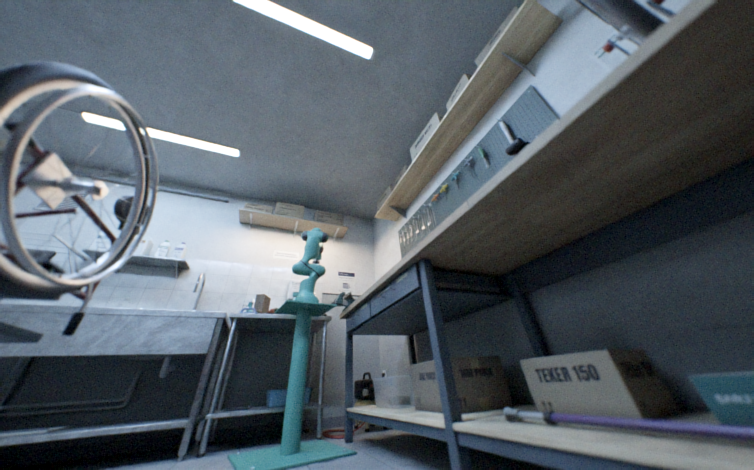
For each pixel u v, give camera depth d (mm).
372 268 3339
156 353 1612
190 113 2212
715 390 563
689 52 454
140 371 1950
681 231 794
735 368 699
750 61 474
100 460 1589
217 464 1308
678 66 474
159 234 2562
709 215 747
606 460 458
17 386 1711
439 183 2259
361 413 1457
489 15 1739
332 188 3151
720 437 419
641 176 742
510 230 971
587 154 653
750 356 681
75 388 1804
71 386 1802
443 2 1665
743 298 707
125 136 2366
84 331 1540
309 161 2756
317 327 2395
